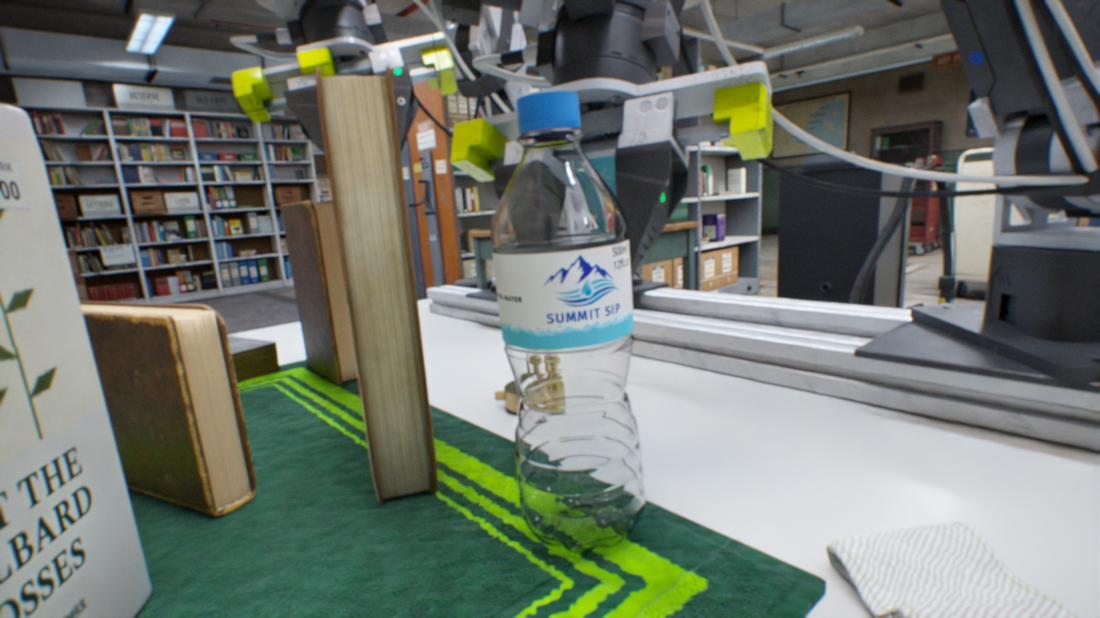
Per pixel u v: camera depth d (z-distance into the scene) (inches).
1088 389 12.13
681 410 16.90
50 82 231.23
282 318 205.10
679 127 158.55
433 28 234.71
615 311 8.99
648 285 29.57
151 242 264.02
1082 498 10.99
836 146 379.64
